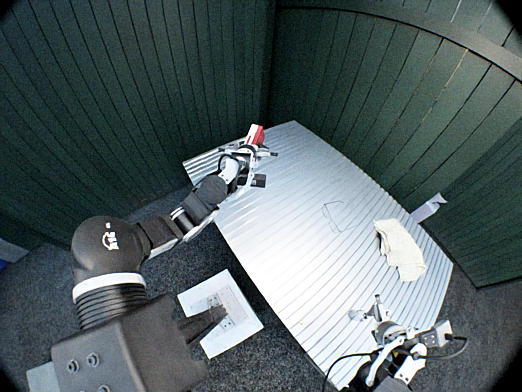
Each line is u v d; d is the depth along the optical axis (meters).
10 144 0.394
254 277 0.524
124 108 0.836
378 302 0.268
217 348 0.572
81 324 0.093
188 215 0.386
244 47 1.005
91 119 0.726
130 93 0.797
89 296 0.112
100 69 0.579
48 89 0.434
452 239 1.151
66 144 0.689
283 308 0.472
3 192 0.449
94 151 0.867
